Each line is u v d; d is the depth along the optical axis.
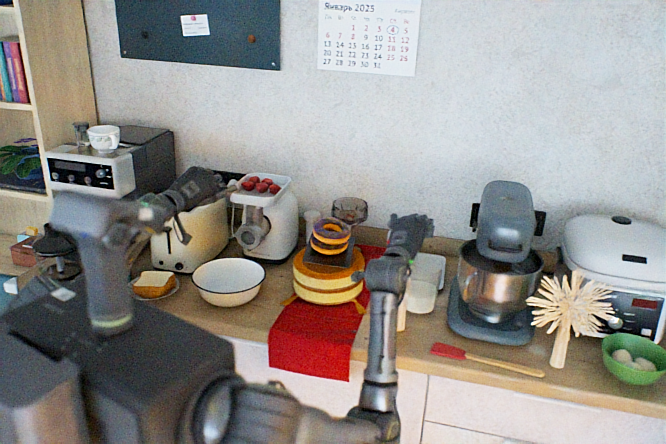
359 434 1.075
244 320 1.560
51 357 0.812
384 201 1.941
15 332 0.849
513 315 1.541
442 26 1.683
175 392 0.808
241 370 1.619
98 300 0.870
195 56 1.898
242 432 0.809
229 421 0.830
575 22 1.593
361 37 1.750
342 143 1.899
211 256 1.815
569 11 1.586
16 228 2.349
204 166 2.063
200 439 0.823
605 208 1.766
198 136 2.023
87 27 1.969
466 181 1.843
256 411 0.816
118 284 0.885
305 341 1.493
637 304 1.454
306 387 1.583
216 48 1.869
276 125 1.933
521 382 1.381
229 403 0.834
